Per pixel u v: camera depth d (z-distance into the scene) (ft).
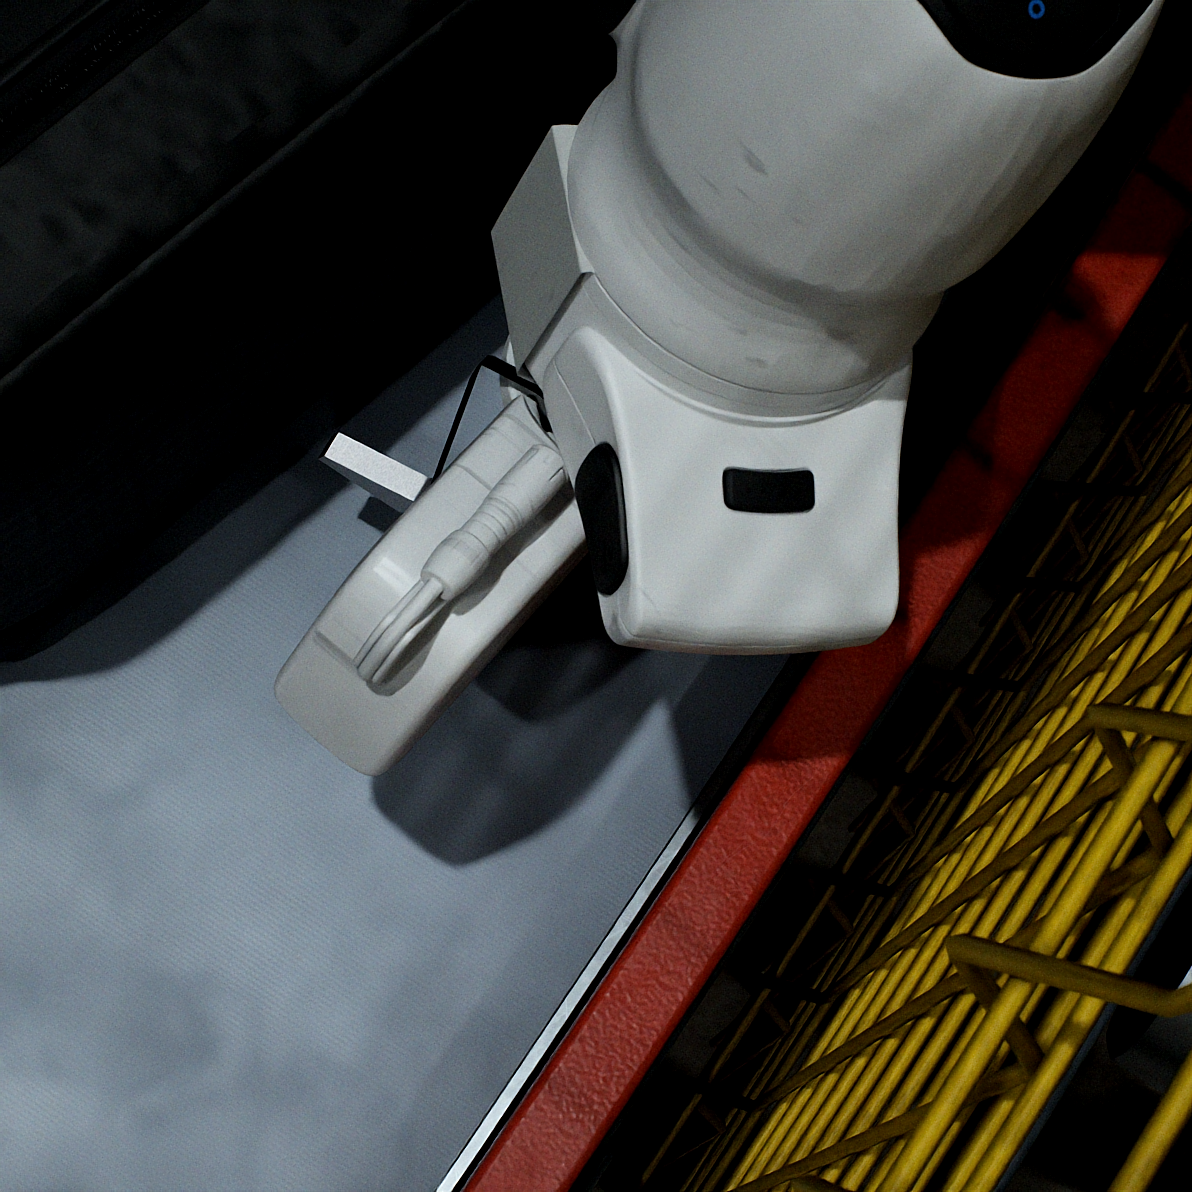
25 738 2.619
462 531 2.042
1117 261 2.527
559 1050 2.292
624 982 2.308
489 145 2.407
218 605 2.671
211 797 2.619
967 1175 1.826
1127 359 6.143
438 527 2.097
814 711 2.386
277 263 2.244
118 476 2.350
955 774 3.940
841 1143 2.323
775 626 1.985
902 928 3.209
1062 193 2.868
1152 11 1.675
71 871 2.588
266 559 2.687
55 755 2.617
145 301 2.135
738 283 1.859
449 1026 2.580
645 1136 5.587
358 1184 2.532
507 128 2.409
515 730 2.662
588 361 1.972
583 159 1.946
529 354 2.057
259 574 2.682
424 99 2.236
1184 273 6.214
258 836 2.613
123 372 2.182
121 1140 2.524
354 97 2.171
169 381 2.257
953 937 1.569
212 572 2.679
